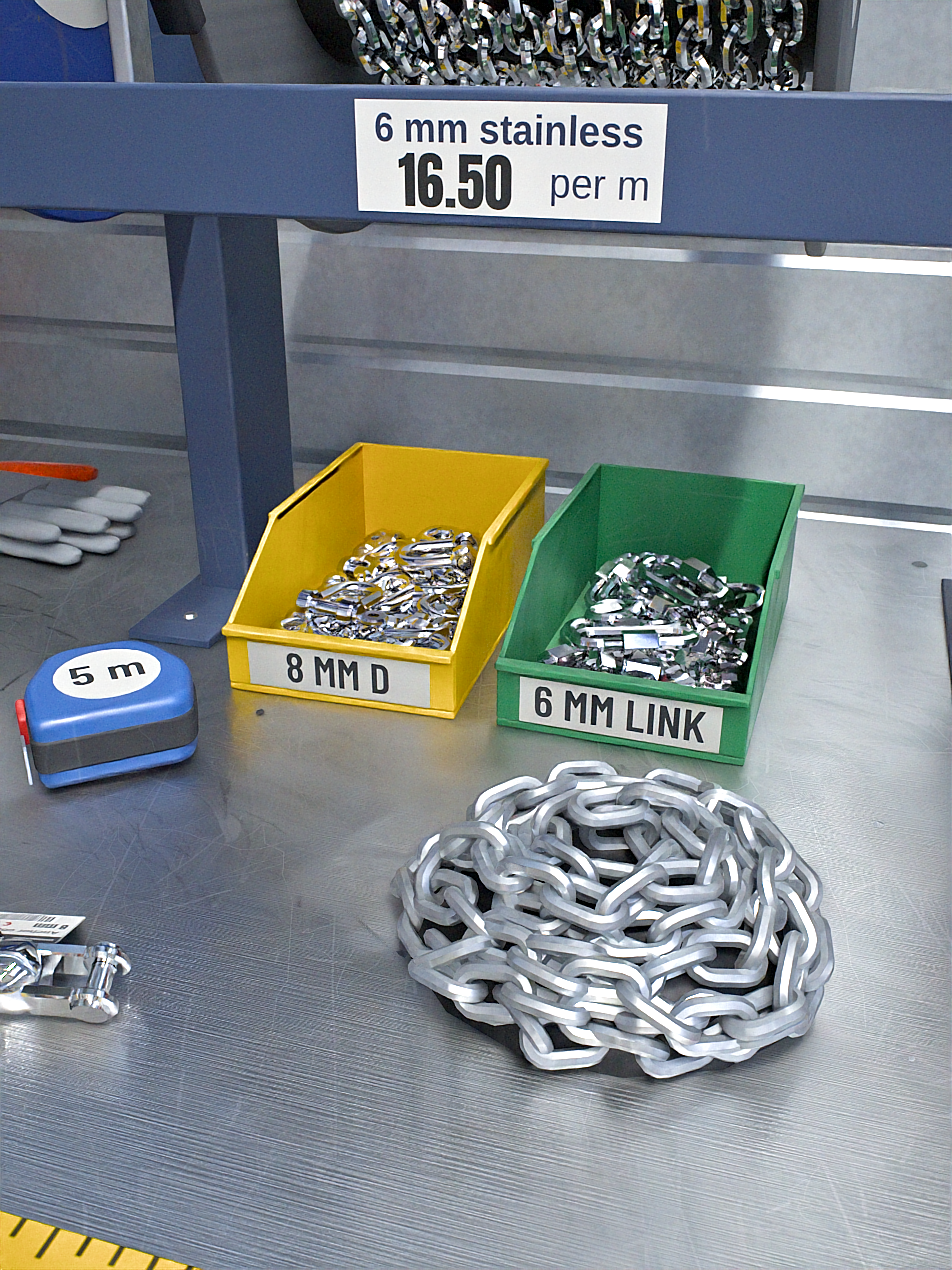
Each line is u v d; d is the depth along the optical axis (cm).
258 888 46.7
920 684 61.5
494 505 73.5
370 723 57.9
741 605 67.7
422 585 66.5
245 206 41.8
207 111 40.8
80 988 39.4
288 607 66.1
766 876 40.1
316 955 43.3
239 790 52.7
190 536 79.4
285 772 54.0
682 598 63.8
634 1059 38.1
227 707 59.2
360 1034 39.9
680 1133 36.3
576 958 38.0
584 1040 37.7
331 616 61.3
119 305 93.7
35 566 74.9
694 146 37.0
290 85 39.8
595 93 37.2
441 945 40.9
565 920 38.6
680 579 67.3
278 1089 37.7
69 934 44.2
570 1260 32.5
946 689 61.0
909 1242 32.9
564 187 38.6
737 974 38.5
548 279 83.7
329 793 52.6
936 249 76.5
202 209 42.3
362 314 88.5
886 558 76.4
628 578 68.9
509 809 44.1
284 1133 36.2
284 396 71.6
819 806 51.7
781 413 83.0
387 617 60.5
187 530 80.4
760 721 58.2
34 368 98.2
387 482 74.7
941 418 80.2
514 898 40.2
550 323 84.9
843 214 36.7
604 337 84.3
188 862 48.1
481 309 85.9
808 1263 32.4
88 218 65.5
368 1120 36.7
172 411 96.3
